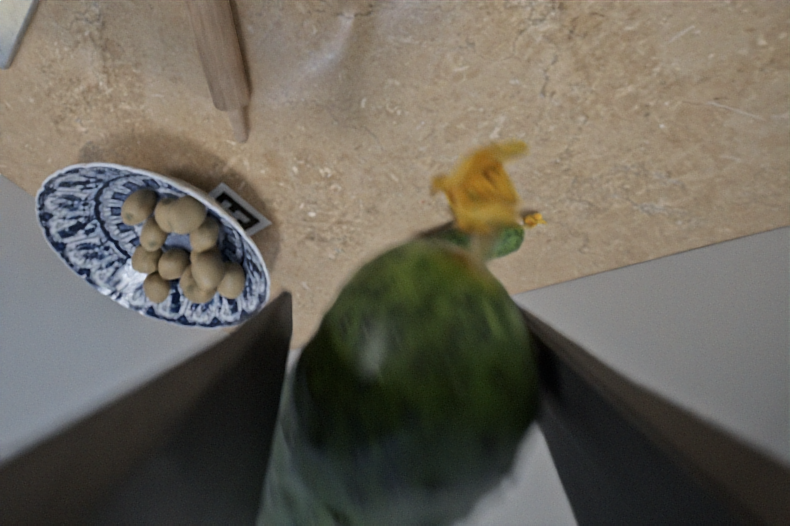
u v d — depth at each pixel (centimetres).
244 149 39.2
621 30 25.2
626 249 35.8
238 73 30.6
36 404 41.5
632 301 34.5
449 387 5.0
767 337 27.1
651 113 28.0
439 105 31.4
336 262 46.9
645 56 25.8
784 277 28.7
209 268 40.1
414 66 29.9
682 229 33.2
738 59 24.7
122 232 50.4
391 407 5.3
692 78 26.0
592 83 27.6
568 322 36.9
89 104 40.4
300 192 41.1
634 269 36.3
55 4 33.9
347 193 39.6
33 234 50.8
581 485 5.0
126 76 37.0
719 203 30.9
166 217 38.8
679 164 29.8
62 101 41.0
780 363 25.8
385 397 5.4
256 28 31.0
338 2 28.3
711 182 30.0
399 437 5.2
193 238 41.7
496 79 29.0
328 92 33.0
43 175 50.0
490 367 5.1
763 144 27.5
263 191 42.3
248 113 36.3
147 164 44.0
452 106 31.2
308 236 45.2
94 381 46.7
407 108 32.2
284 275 51.2
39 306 46.8
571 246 37.1
